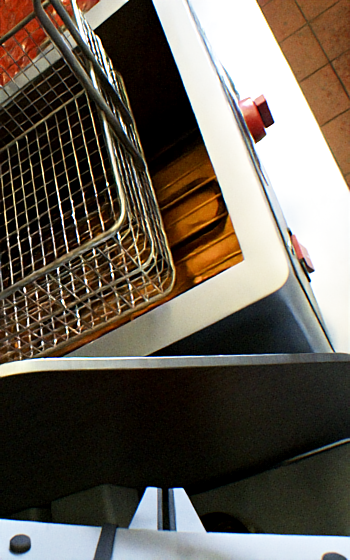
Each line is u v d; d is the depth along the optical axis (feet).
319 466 1.560
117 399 0.961
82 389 0.895
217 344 1.173
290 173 1.906
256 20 2.199
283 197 1.899
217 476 1.768
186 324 1.117
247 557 0.382
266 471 1.666
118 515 1.528
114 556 0.407
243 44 2.212
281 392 1.088
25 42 3.613
